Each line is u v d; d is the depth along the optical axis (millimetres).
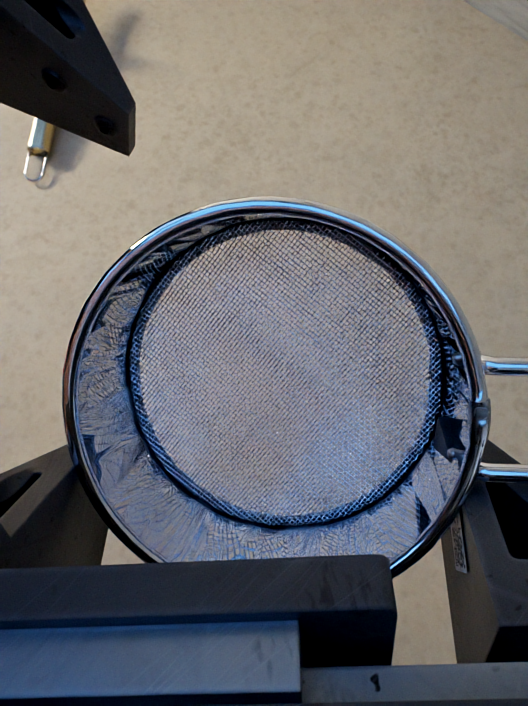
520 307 455
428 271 100
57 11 134
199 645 71
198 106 500
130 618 73
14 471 116
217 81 508
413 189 482
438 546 403
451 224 474
